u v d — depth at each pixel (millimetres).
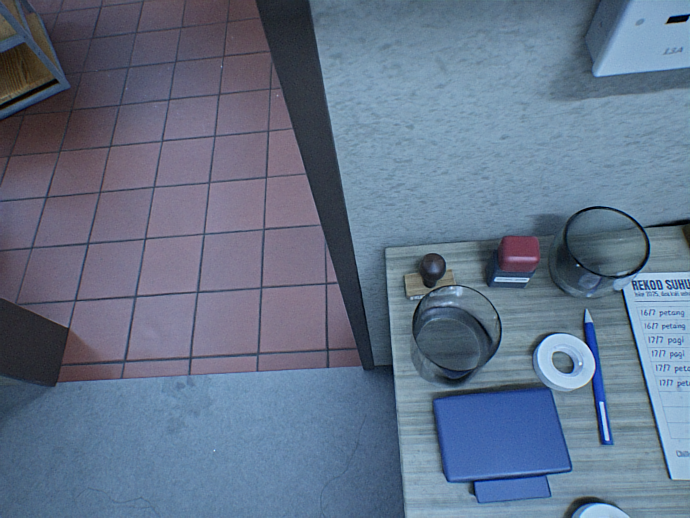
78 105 1841
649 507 439
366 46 331
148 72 1879
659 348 494
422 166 462
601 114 401
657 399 473
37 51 1721
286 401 1262
